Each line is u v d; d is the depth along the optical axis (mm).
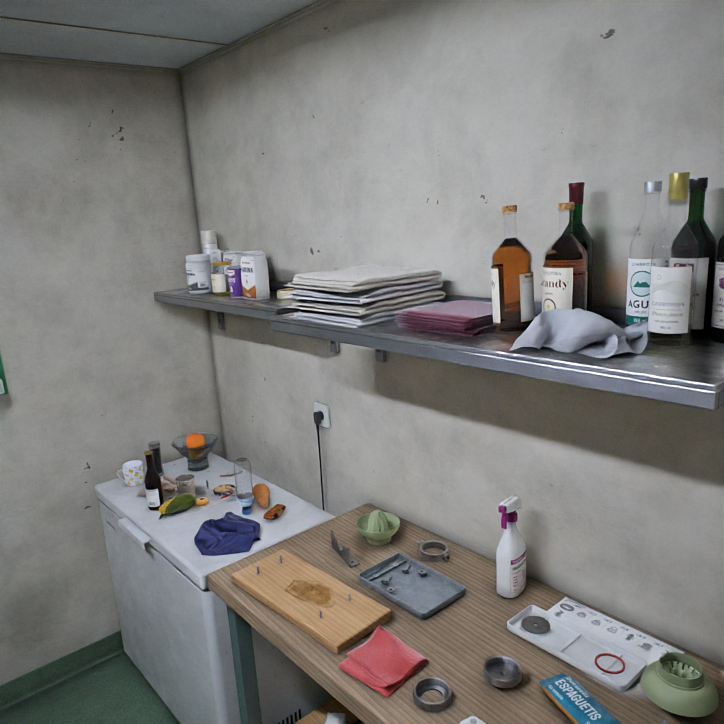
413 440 2035
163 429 2902
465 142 1644
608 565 1572
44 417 2562
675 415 1367
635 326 1280
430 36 1661
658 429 1402
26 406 2512
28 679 2675
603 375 1065
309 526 2201
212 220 2749
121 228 2646
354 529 2096
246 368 2784
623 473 1489
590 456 1548
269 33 2180
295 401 2530
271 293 2381
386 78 1809
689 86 1217
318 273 1800
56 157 2448
